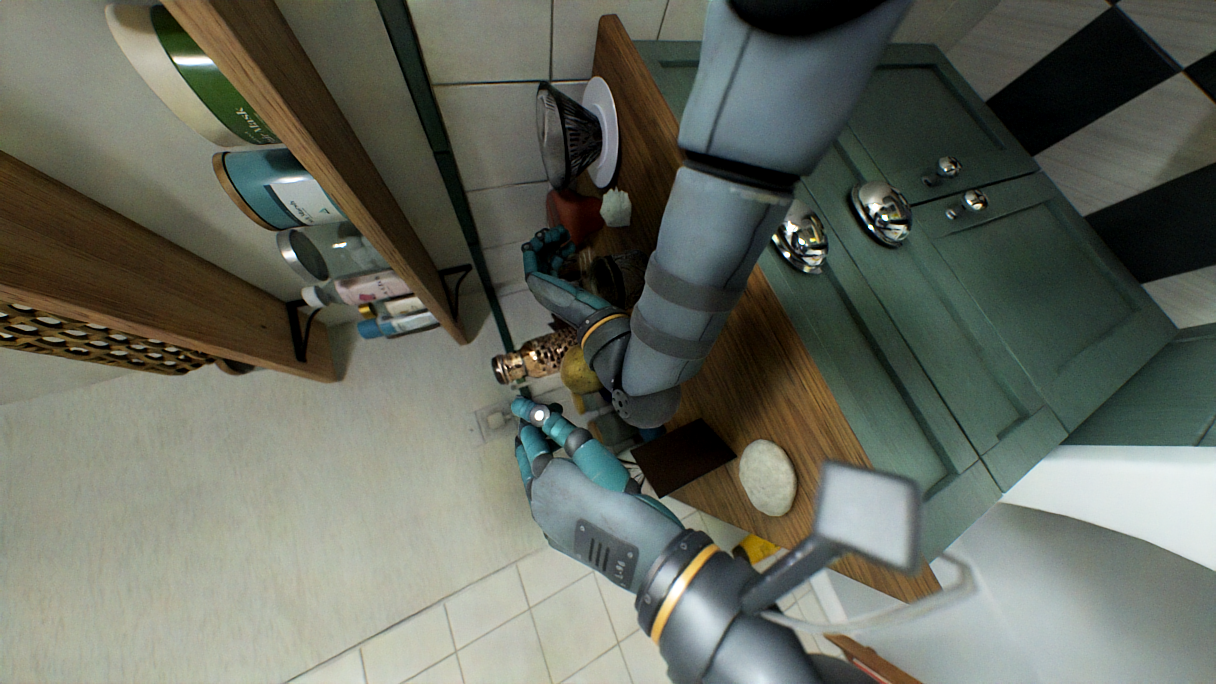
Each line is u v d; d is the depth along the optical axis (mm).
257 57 187
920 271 364
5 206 255
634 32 362
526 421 223
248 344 447
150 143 297
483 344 743
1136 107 462
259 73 187
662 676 614
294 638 523
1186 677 508
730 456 357
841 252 331
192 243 399
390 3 265
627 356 219
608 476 173
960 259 376
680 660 119
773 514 290
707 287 153
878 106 463
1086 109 498
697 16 372
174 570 516
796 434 264
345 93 318
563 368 365
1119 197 496
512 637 581
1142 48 445
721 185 125
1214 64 409
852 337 308
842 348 300
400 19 276
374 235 330
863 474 85
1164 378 380
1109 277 454
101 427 549
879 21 87
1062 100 514
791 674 103
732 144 114
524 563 621
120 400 566
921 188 405
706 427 393
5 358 450
